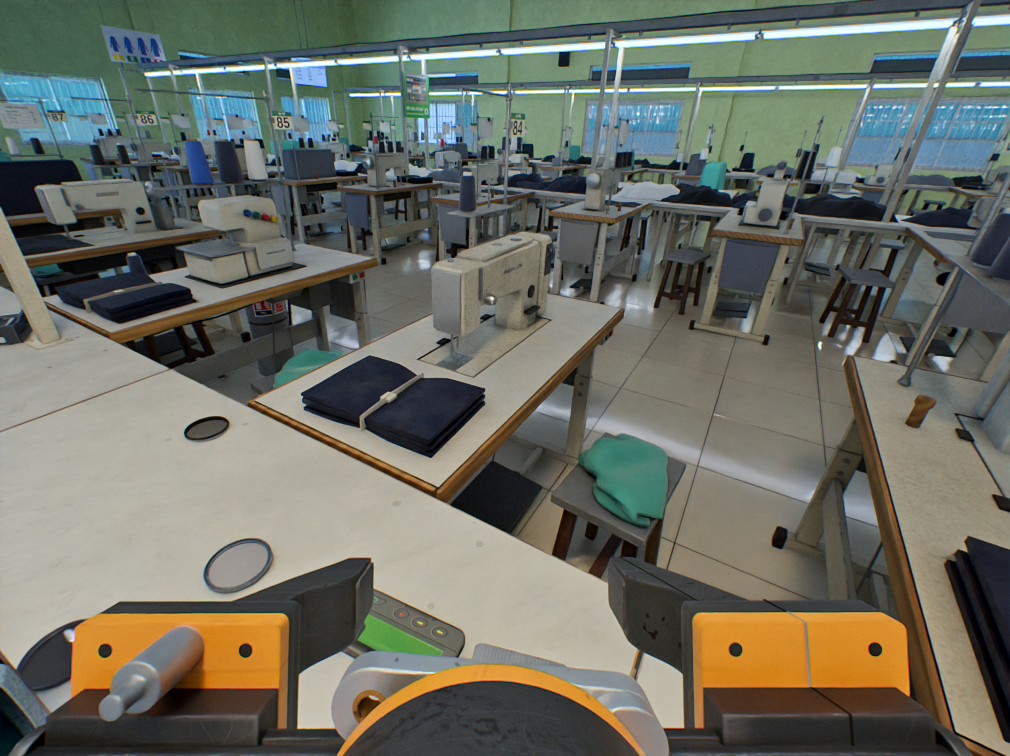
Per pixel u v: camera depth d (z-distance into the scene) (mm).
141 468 817
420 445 864
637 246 5956
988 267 925
